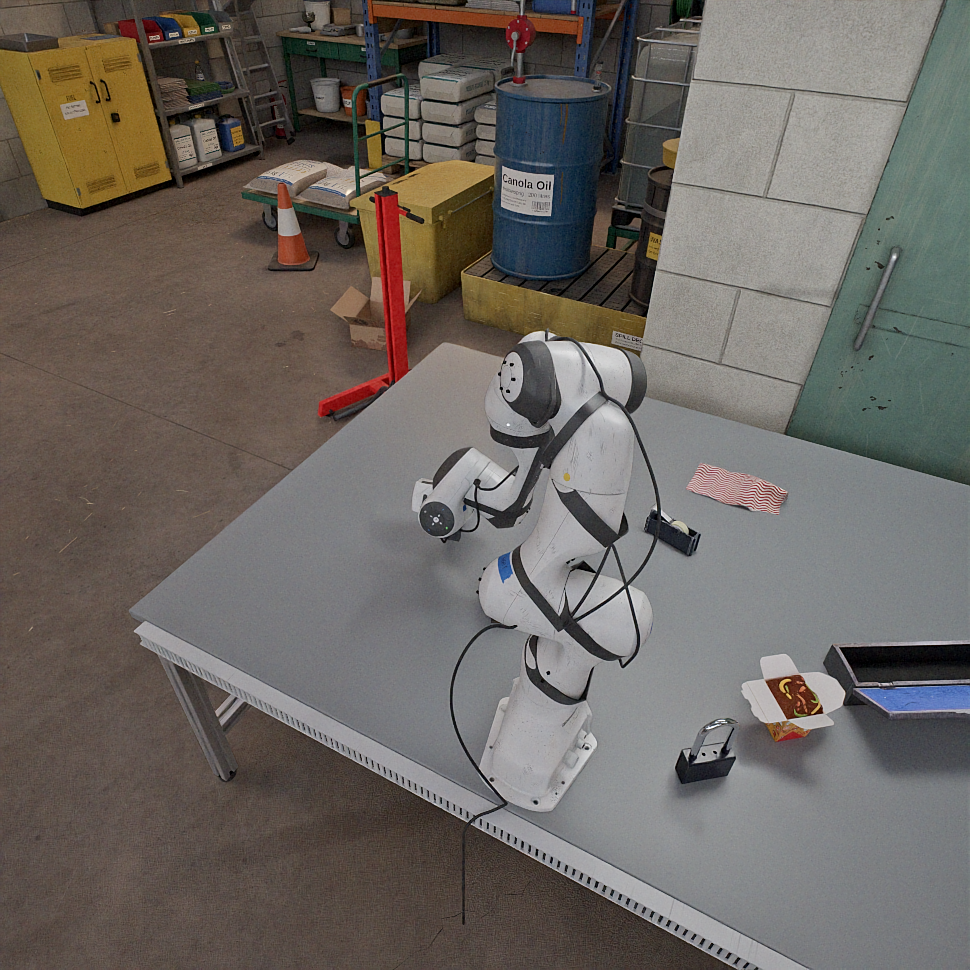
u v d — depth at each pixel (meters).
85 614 2.287
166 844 1.735
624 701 1.270
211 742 1.725
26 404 3.226
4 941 1.568
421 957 1.558
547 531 0.947
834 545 1.592
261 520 1.624
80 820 1.776
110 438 3.034
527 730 1.115
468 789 1.141
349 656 1.335
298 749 1.935
